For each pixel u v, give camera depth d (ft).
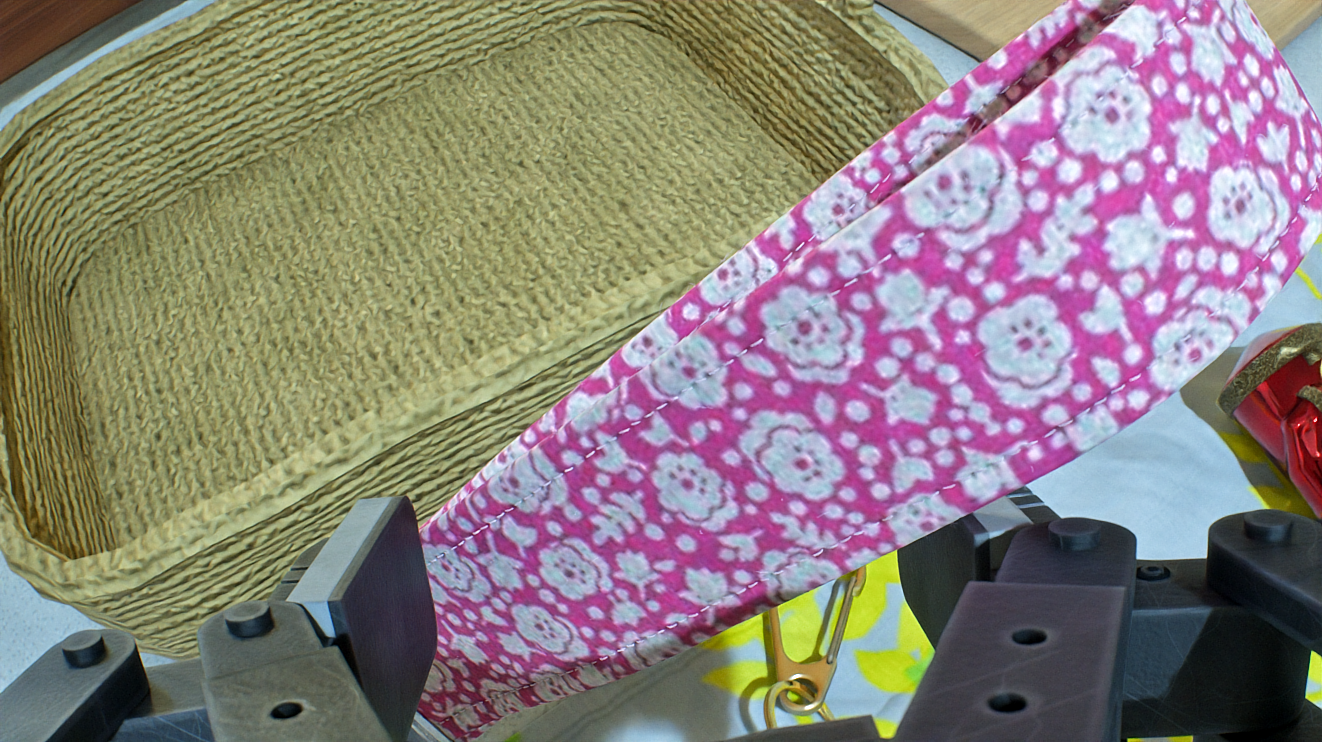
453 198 1.305
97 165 1.135
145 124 1.159
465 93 1.441
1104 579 0.298
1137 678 0.316
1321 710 0.323
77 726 0.213
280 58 1.261
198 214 1.244
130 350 1.091
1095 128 0.307
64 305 1.107
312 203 1.276
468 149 1.366
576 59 1.510
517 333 1.181
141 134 1.163
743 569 0.395
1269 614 0.290
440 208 1.292
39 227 1.060
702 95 1.480
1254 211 0.330
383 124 1.385
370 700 0.320
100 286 1.146
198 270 1.183
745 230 0.969
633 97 1.463
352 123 1.382
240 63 1.217
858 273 0.326
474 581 0.433
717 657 0.995
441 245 1.252
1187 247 0.322
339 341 1.143
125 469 0.989
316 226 1.251
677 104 1.462
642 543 0.397
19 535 0.664
